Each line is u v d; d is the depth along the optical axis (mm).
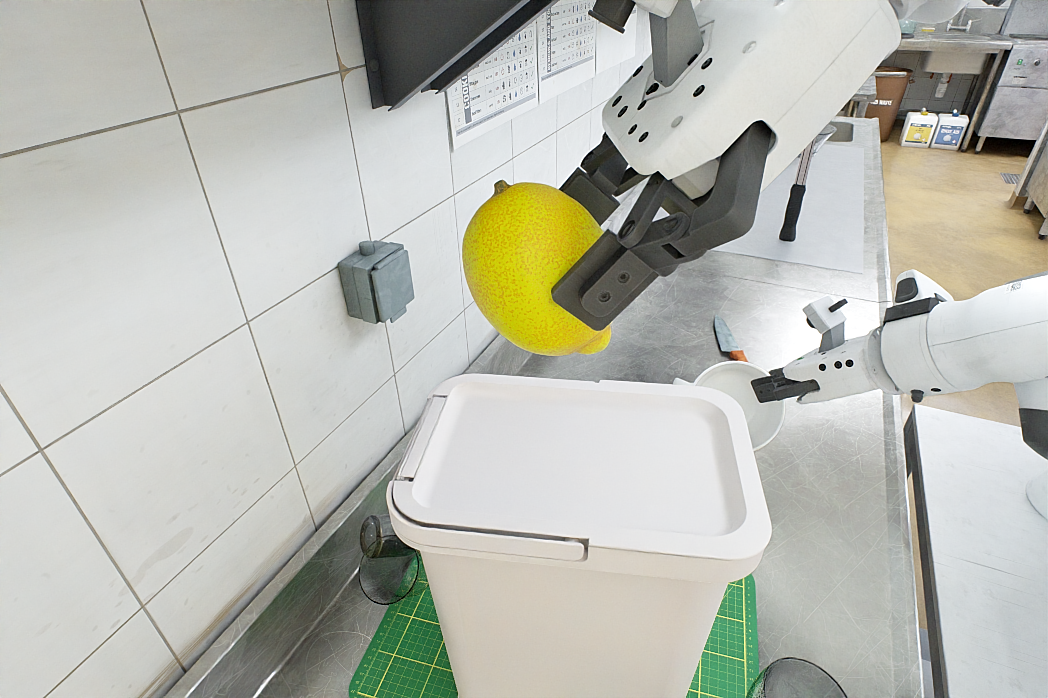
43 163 405
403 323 846
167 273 505
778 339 1257
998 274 3402
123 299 476
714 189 225
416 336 886
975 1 5329
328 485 773
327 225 665
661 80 260
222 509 618
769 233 1714
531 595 485
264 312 612
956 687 723
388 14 638
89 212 438
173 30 464
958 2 223
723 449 505
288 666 700
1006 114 5046
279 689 678
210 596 630
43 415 441
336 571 762
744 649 704
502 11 586
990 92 5145
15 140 388
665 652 510
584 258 259
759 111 223
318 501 761
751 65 216
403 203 784
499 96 943
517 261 274
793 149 234
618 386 566
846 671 683
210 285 546
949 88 5722
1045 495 935
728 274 1509
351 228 702
